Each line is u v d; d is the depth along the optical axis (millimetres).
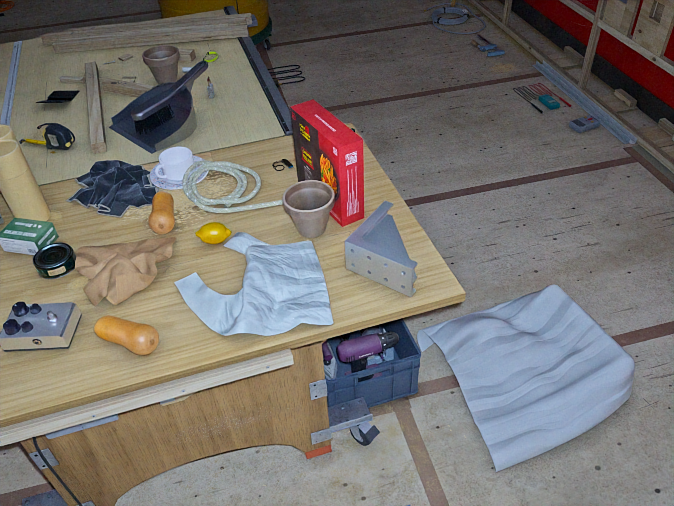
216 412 1454
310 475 1703
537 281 2226
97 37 2182
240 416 1495
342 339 2047
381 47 3786
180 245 1359
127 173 1535
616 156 2798
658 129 2925
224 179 1543
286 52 3790
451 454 1732
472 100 3242
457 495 1642
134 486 1548
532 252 2342
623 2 2769
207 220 1421
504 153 2855
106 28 2241
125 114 1787
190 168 1496
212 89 1863
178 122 1760
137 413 1366
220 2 3411
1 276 1308
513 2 4091
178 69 2029
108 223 1429
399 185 2702
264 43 3798
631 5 2727
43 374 1107
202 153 1638
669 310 2096
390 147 2935
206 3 3400
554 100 3151
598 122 2968
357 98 3312
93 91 1871
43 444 1335
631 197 2569
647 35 2667
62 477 1432
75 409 1070
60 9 4520
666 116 2925
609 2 2865
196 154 1635
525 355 1879
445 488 1658
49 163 1633
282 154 1617
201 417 1449
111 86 1904
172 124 1753
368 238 1281
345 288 1237
